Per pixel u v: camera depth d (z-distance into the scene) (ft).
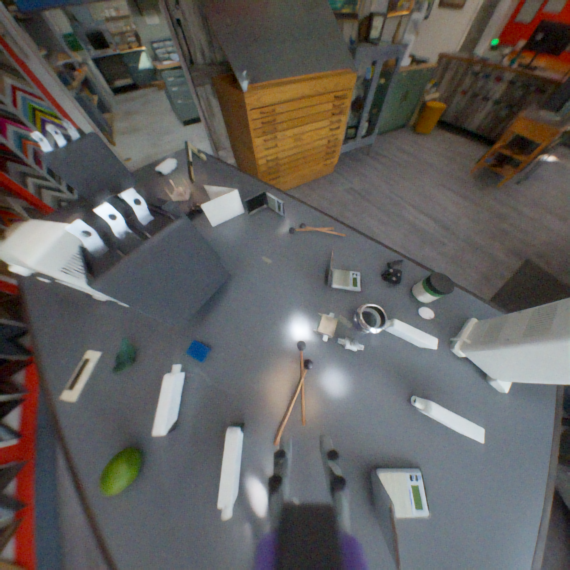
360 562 0.248
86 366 1.355
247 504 0.966
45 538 2.296
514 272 4.884
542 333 0.865
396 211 6.325
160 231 0.940
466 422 1.019
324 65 4.503
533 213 6.206
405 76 7.513
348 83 4.987
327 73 4.470
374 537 0.881
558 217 6.088
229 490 0.899
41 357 1.400
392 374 1.303
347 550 0.263
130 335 1.495
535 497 0.912
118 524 0.911
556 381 0.876
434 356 1.357
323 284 1.718
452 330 1.456
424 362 1.337
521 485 0.947
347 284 1.662
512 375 1.075
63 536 2.446
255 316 1.566
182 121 10.808
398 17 6.633
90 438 1.124
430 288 1.410
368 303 1.374
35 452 2.766
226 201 2.026
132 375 1.332
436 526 0.888
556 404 1.147
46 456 2.867
